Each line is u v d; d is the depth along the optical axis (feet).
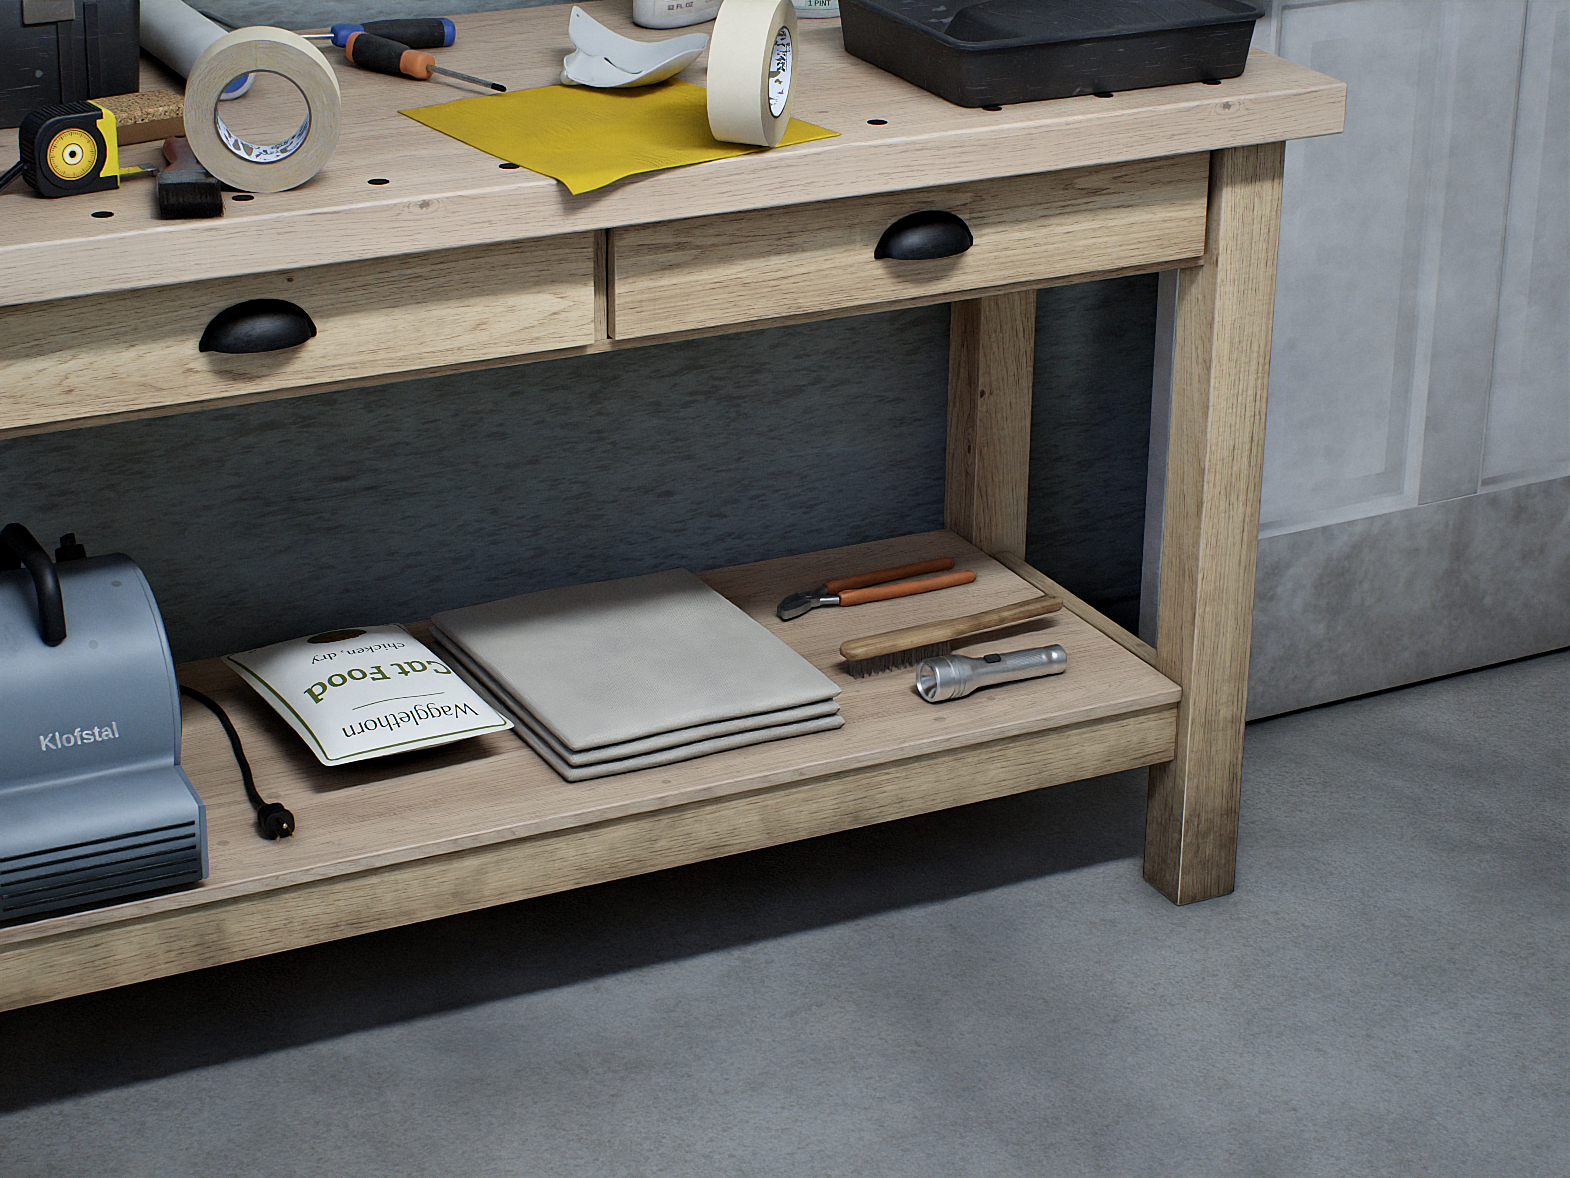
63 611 10.104
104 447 11.618
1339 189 12.657
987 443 12.762
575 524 12.547
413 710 10.977
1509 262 13.208
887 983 11.462
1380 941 11.777
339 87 10.683
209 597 11.987
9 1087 10.778
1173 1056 11.050
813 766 11.136
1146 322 13.383
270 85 10.693
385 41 10.808
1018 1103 10.772
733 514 12.837
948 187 10.587
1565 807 12.749
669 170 9.924
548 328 10.135
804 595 12.284
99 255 9.241
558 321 10.142
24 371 9.454
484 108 10.454
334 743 10.832
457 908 10.742
